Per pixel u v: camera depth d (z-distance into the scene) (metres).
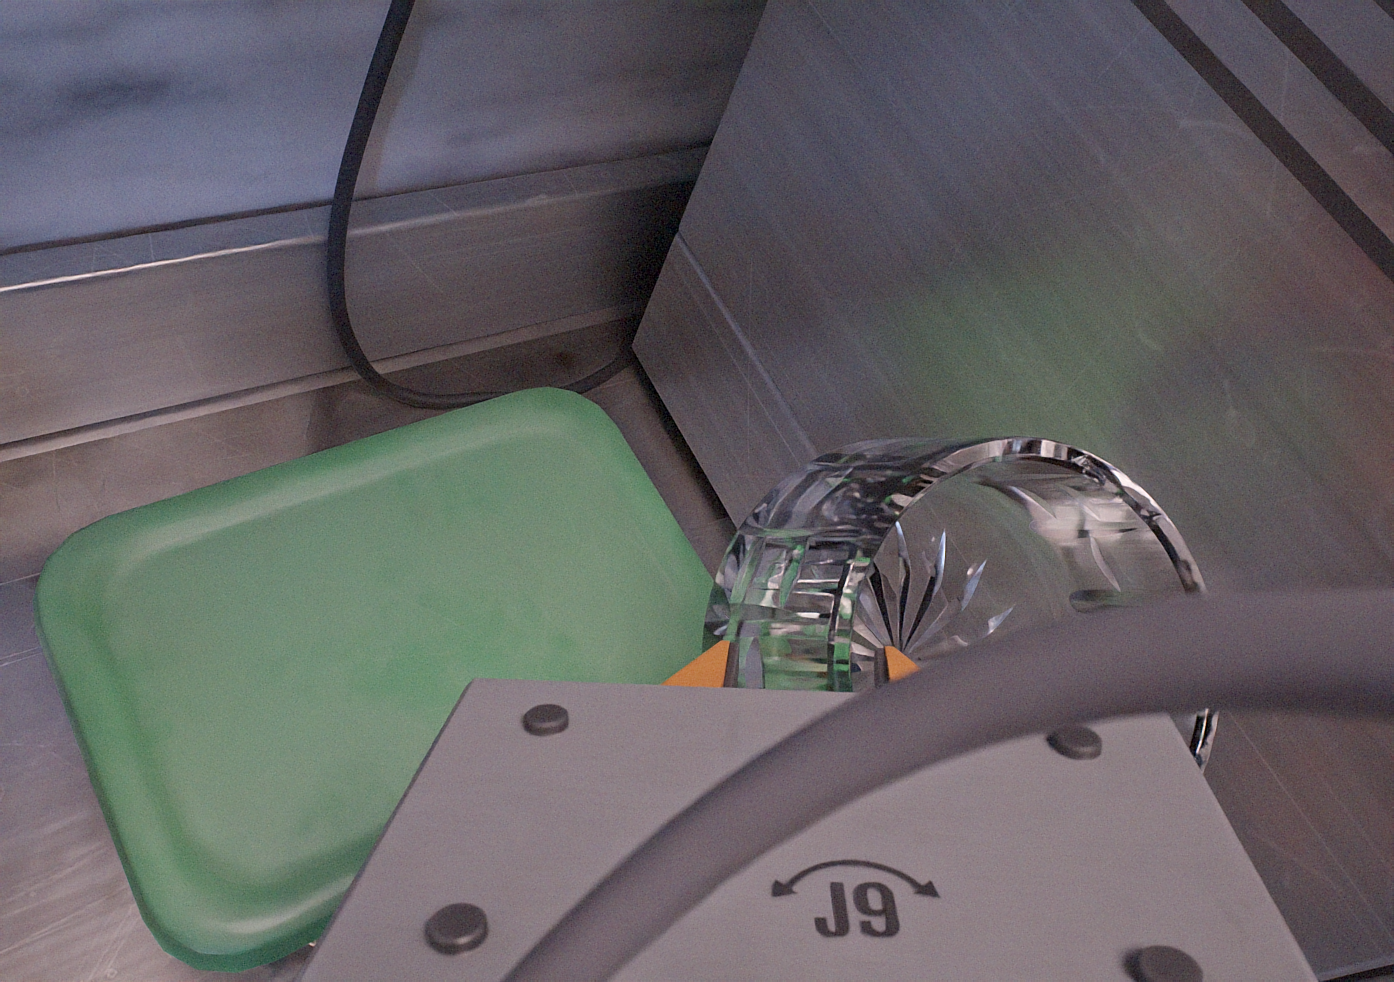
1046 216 0.286
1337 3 0.215
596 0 0.391
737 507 0.454
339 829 0.287
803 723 0.156
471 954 0.115
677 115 0.462
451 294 0.455
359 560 0.327
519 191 0.433
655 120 0.458
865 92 0.330
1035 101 0.280
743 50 0.448
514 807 0.139
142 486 0.411
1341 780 0.259
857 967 0.113
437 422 0.357
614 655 0.334
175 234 0.376
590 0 0.389
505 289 0.469
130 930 0.336
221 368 0.425
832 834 0.133
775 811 0.052
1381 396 0.228
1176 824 0.133
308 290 0.412
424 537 0.337
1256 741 0.275
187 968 0.335
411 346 0.471
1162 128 0.253
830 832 0.133
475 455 0.357
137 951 0.334
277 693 0.300
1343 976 0.283
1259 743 0.275
